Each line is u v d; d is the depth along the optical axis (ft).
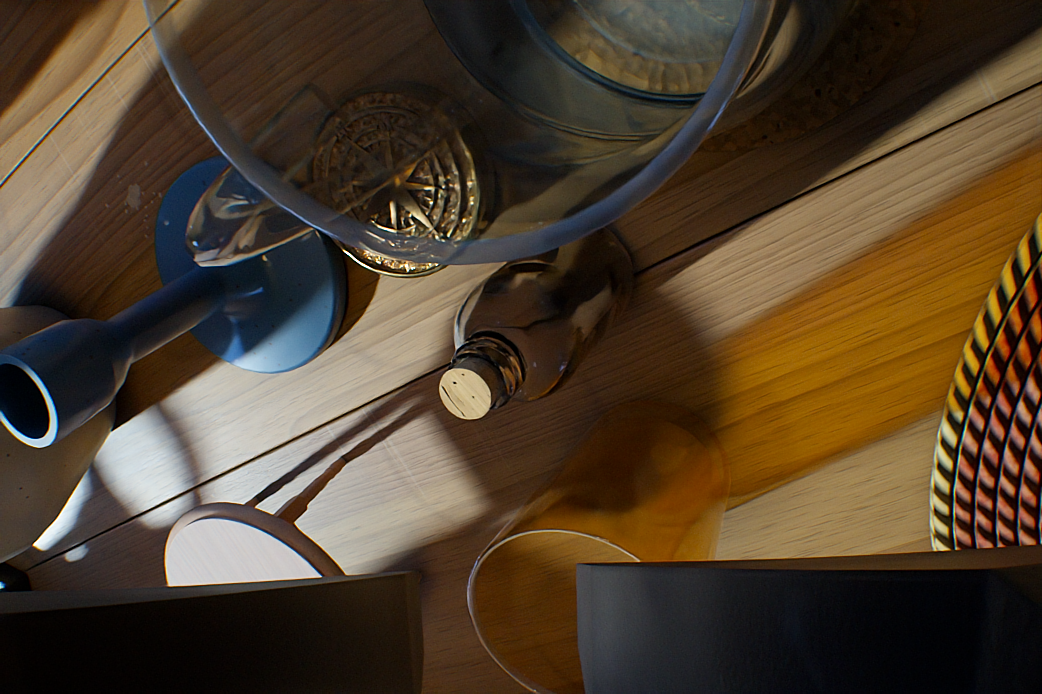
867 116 0.911
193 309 1.138
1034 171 0.867
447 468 1.310
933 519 1.047
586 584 0.306
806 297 1.017
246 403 1.405
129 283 1.397
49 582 1.863
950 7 0.834
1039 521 0.998
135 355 1.057
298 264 1.211
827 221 0.973
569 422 1.202
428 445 1.305
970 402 0.977
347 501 1.411
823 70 0.889
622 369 1.142
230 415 1.430
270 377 1.364
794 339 1.043
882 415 1.039
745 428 1.112
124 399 1.513
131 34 1.203
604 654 0.280
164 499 1.582
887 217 0.946
